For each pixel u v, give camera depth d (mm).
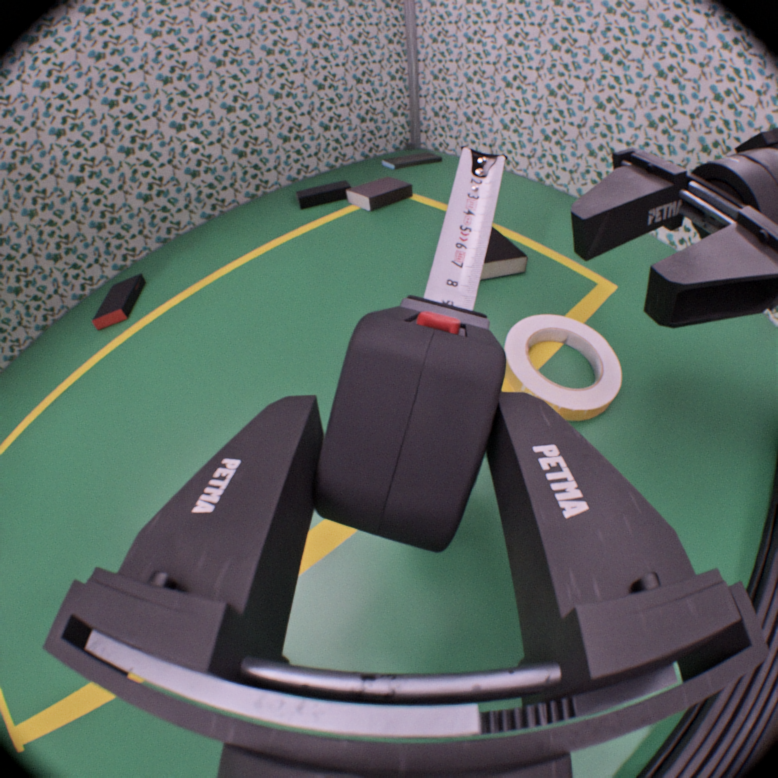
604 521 62
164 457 284
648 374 306
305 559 230
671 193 120
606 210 125
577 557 57
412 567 224
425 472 93
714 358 315
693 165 343
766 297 89
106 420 315
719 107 228
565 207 549
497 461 101
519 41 404
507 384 309
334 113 610
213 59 368
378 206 542
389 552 231
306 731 155
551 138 532
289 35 410
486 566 220
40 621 174
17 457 289
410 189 557
